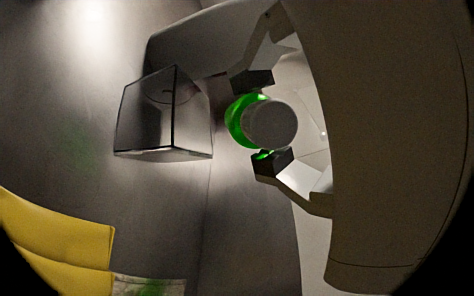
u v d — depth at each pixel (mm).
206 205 236
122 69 148
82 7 91
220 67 216
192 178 229
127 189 109
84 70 97
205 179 271
